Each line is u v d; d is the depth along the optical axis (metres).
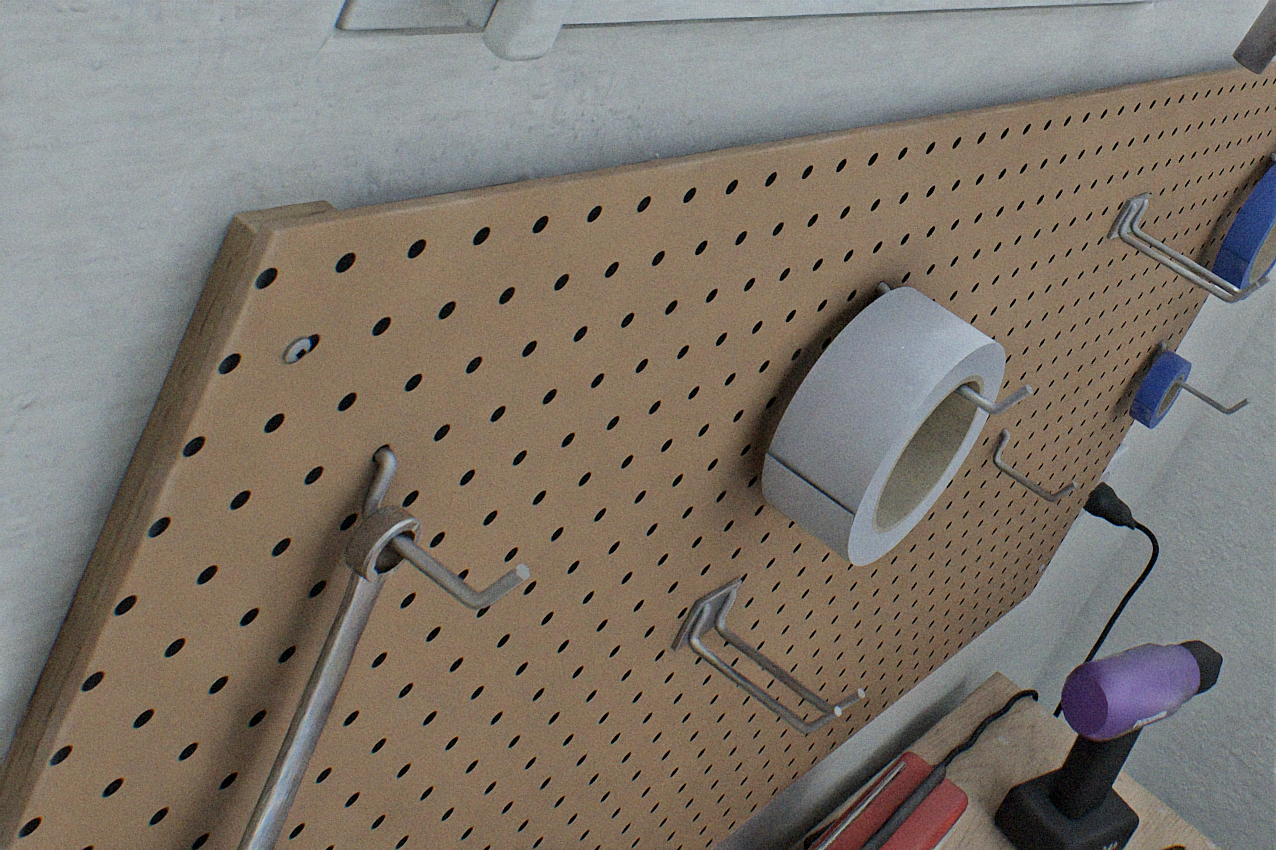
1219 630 1.954
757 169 0.627
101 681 0.466
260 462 0.472
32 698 0.482
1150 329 1.365
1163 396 1.403
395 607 0.581
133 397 0.450
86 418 0.439
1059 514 1.475
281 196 0.455
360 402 0.496
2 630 0.457
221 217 0.440
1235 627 1.946
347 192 0.476
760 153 0.621
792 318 0.733
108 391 0.441
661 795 0.958
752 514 0.827
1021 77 0.872
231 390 0.444
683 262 0.618
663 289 0.617
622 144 0.584
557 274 0.549
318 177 0.463
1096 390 1.322
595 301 0.580
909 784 1.275
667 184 0.576
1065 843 1.426
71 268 0.407
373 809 0.655
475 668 0.662
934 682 1.548
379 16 0.448
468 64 0.490
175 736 0.512
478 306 0.520
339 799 0.626
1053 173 0.926
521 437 0.589
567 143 0.556
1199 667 1.468
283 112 0.438
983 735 1.567
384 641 0.588
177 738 0.514
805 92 0.678
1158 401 1.397
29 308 0.403
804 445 0.753
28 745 0.484
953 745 1.534
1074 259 1.059
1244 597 1.940
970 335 0.785
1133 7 0.962
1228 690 1.954
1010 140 0.839
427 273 0.488
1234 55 0.903
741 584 0.871
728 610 0.856
